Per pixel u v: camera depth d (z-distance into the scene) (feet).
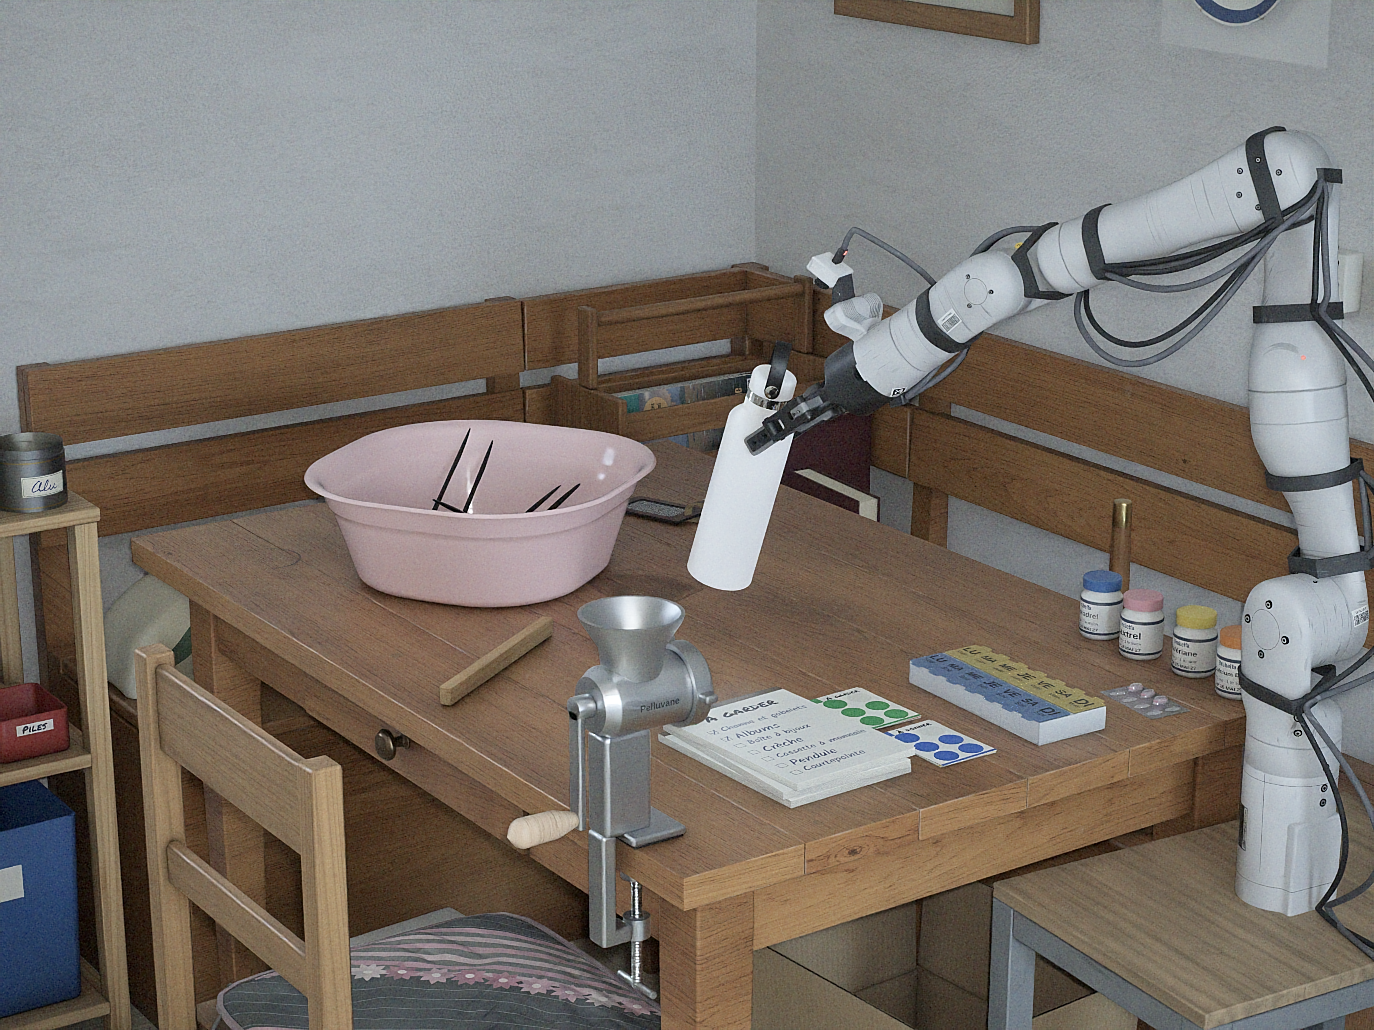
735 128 14.023
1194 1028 7.929
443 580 9.903
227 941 11.151
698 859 7.818
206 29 12.195
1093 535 12.170
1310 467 8.231
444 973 8.977
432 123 12.987
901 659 9.438
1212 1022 7.891
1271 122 11.091
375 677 9.259
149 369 12.271
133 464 12.344
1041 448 12.439
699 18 13.725
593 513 9.916
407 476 10.741
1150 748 8.698
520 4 13.103
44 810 11.877
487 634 9.683
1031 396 12.373
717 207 14.082
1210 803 9.190
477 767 8.629
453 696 8.990
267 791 7.850
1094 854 10.531
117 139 12.080
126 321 12.324
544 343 13.450
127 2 11.946
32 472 11.070
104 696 11.423
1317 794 8.424
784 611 9.930
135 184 12.183
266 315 12.729
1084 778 8.553
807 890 8.243
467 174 13.169
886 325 8.980
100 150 12.046
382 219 12.959
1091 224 8.460
